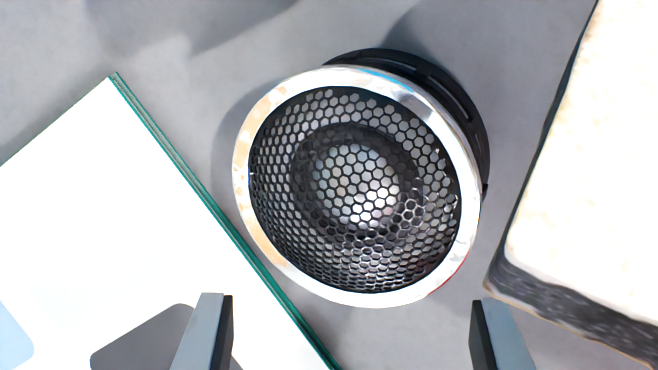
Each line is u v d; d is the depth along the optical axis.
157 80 0.321
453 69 0.283
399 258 0.277
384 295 0.280
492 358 0.193
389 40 0.286
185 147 0.328
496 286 0.155
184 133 0.326
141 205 0.338
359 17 0.287
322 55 0.296
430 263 0.269
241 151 0.277
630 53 0.151
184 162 0.330
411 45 0.285
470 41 0.278
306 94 0.263
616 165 0.143
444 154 0.255
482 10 0.273
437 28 0.280
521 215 0.141
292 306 0.338
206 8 0.304
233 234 0.334
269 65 0.304
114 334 0.368
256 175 0.276
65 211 0.351
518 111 0.281
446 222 0.261
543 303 0.151
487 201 0.296
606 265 0.137
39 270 0.368
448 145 0.254
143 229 0.342
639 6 0.154
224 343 0.197
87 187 0.343
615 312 0.141
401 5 0.281
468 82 0.283
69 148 0.339
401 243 0.276
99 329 0.370
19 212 0.360
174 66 0.317
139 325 0.361
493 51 0.277
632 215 0.140
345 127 0.255
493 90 0.281
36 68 0.337
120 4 0.315
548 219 0.140
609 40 0.152
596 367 0.306
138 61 0.321
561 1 0.264
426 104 0.251
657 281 0.137
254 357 0.348
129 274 0.353
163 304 0.353
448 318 0.319
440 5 0.277
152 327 0.359
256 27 0.300
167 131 0.328
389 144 0.263
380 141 0.263
